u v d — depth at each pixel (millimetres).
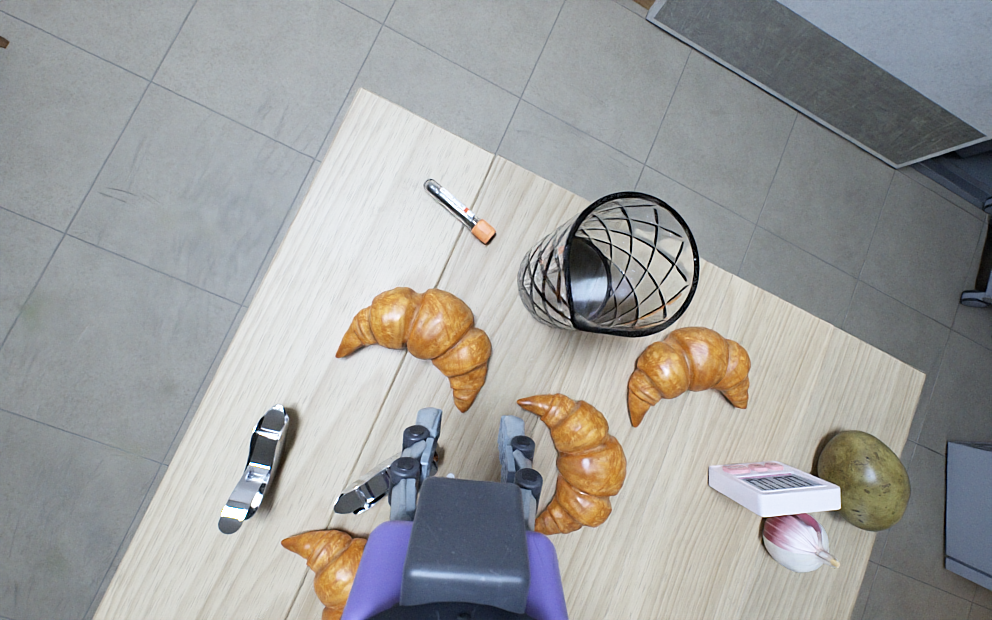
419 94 1260
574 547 414
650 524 429
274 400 369
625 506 425
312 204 381
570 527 385
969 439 1591
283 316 373
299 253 377
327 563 340
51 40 1092
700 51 1439
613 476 368
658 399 407
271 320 371
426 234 398
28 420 1054
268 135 1179
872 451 415
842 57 1244
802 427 466
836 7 1124
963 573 1479
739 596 445
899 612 1507
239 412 364
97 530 1073
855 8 1107
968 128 1293
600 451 374
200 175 1144
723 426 448
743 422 453
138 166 1118
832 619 464
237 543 360
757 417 456
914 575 1524
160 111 1132
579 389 421
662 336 439
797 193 1490
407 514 165
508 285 411
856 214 1533
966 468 1493
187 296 1128
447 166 404
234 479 362
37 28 1088
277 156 1181
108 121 1109
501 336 408
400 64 1253
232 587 358
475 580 103
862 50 1202
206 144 1150
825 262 1502
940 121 1308
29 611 1041
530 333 413
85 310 1084
